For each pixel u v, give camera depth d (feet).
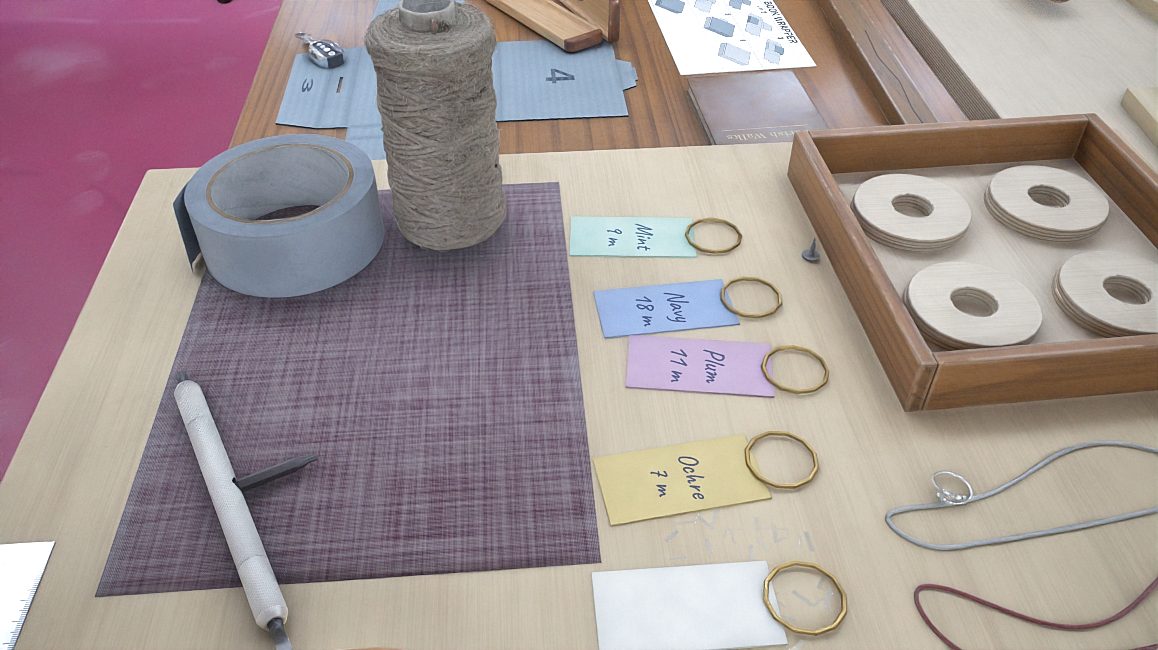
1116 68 3.097
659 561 1.371
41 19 9.080
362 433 1.547
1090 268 1.778
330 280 1.807
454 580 1.348
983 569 1.360
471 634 1.286
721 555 1.378
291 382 1.634
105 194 6.906
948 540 1.397
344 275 1.823
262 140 1.947
